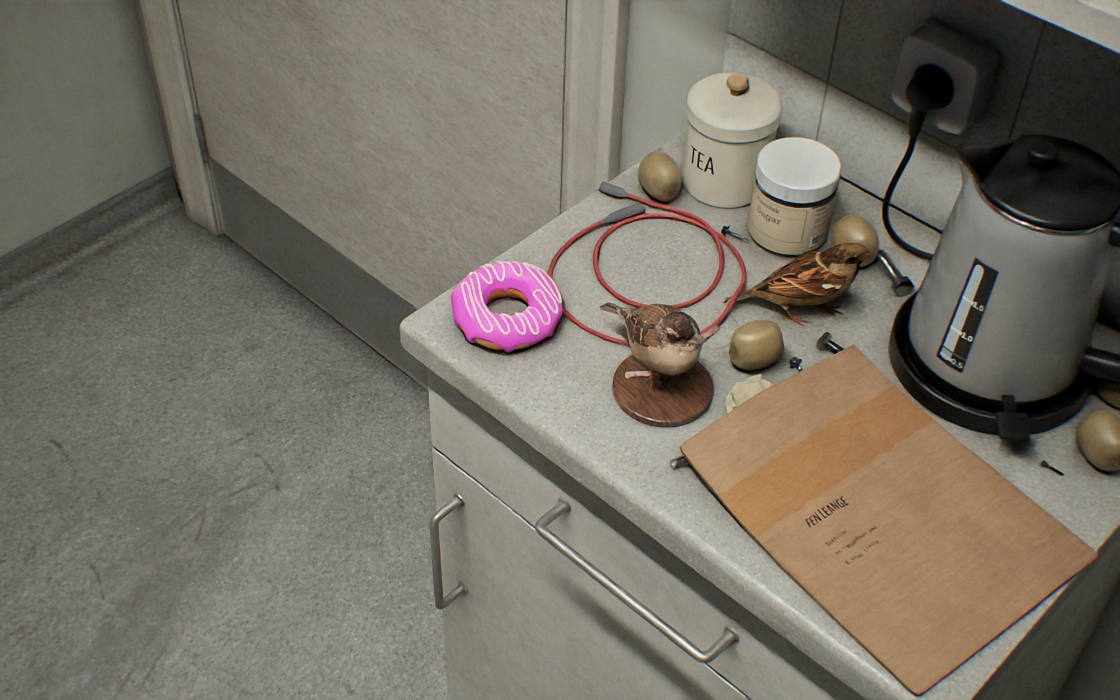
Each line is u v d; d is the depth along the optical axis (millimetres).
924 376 1262
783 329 1329
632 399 1253
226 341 2560
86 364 2516
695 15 1538
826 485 1184
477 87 1893
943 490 1190
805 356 1305
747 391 1229
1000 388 1216
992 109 1311
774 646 1187
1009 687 1275
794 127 1503
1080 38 1209
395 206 2217
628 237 1418
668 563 1242
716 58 1549
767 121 1384
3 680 2068
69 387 2476
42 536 2251
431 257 2218
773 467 1187
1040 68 1252
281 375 2503
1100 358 1216
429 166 2083
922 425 1238
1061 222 1109
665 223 1434
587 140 1762
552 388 1273
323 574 2207
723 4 1500
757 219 1390
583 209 1448
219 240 2753
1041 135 1186
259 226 2616
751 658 1224
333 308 2570
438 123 2006
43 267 2668
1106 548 1192
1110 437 1183
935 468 1207
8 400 2453
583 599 1398
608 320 1335
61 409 2440
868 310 1349
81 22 2456
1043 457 1223
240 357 2533
